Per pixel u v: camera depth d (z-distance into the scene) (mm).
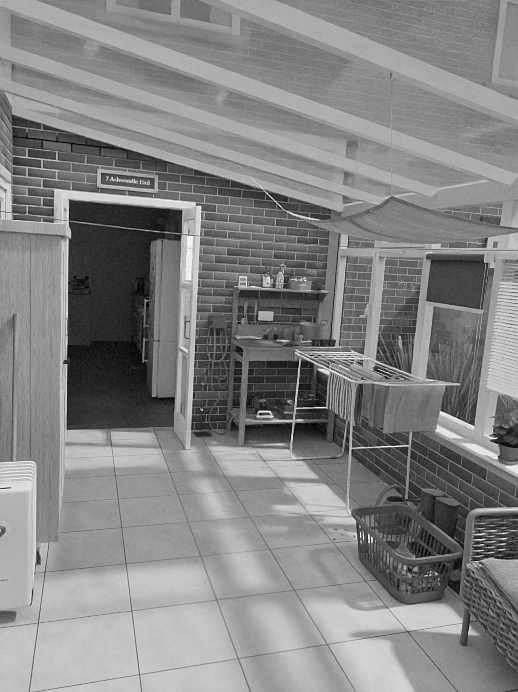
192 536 3233
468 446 3314
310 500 3825
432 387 3270
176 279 6011
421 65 2051
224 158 4104
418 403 3242
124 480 3963
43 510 3033
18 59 2961
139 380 7091
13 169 4407
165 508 3567
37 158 4448
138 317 7864
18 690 2044
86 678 2119
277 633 2440
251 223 5043
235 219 4992
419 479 3798
